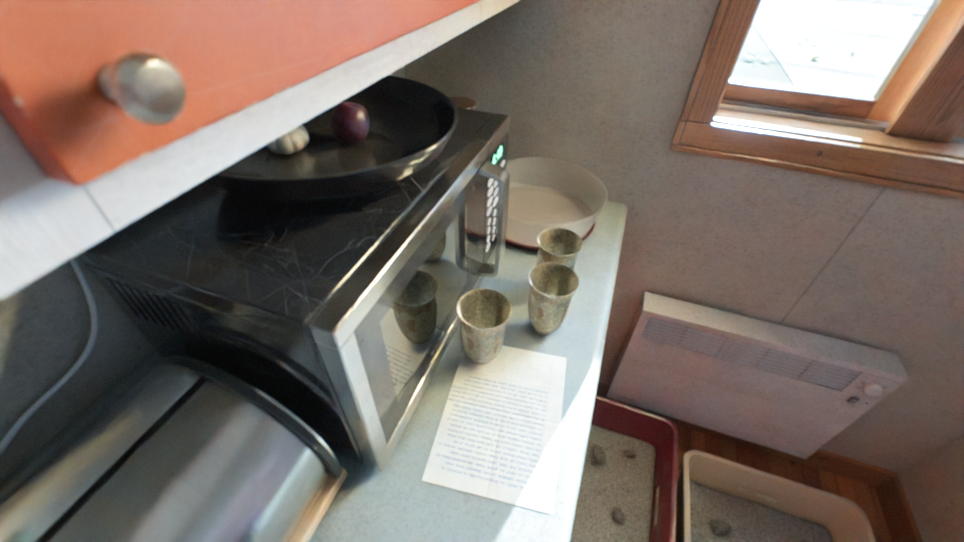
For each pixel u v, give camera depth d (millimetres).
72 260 422
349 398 402
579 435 569
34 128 150
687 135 854
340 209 463
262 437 418
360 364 388
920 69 752
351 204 471
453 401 605
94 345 490
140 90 156
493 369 648
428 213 460
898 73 767
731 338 1053
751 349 1056
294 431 439
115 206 198
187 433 390
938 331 938
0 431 422
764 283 1019
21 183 163
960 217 784
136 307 452
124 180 199
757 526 1183
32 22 141
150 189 212
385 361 447
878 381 978
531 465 537
